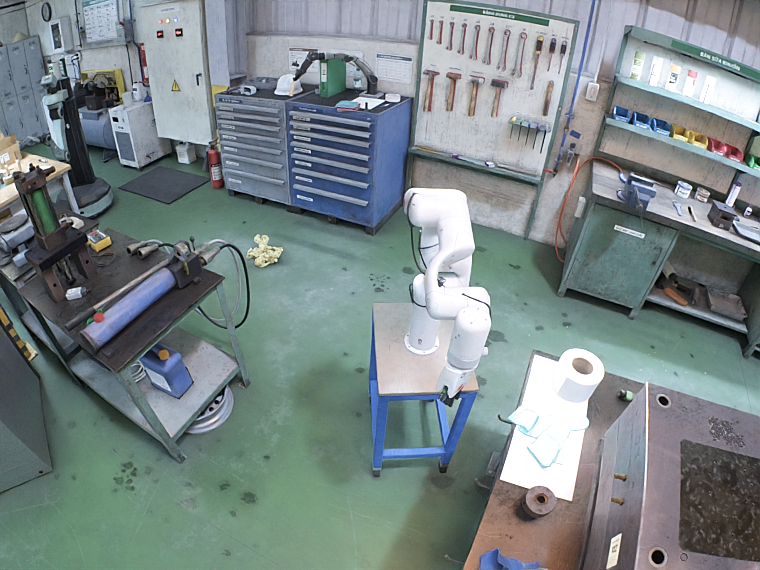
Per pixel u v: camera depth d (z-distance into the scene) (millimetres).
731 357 2347
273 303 2582
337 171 3023
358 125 2693
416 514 1583
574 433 1151
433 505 1620
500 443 1881
